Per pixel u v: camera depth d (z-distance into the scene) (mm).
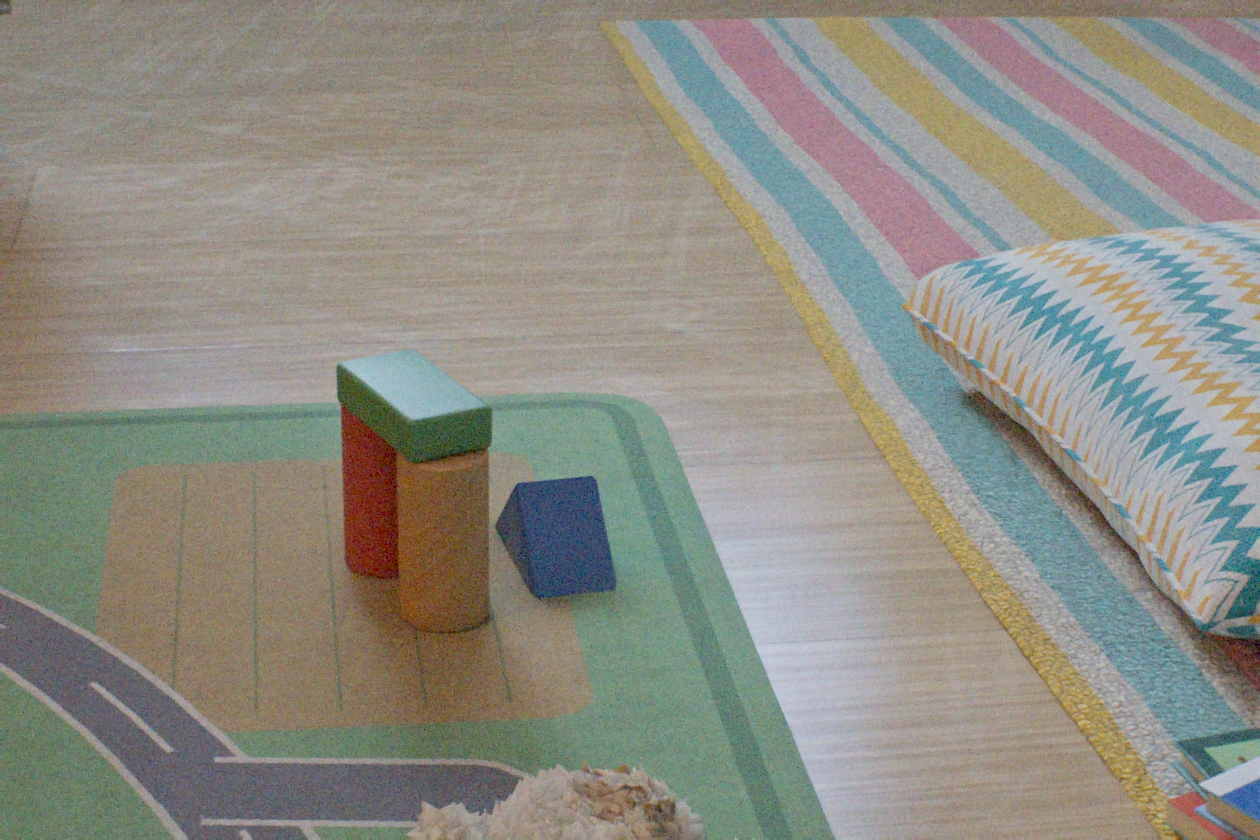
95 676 975
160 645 1002
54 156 1700
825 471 1200
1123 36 2113
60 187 1629
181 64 1957
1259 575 963
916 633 1037
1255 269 1168
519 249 1517
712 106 1836
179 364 1319
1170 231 1248
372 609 1039
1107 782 921
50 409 1254
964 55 2019
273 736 934
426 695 969
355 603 1044
